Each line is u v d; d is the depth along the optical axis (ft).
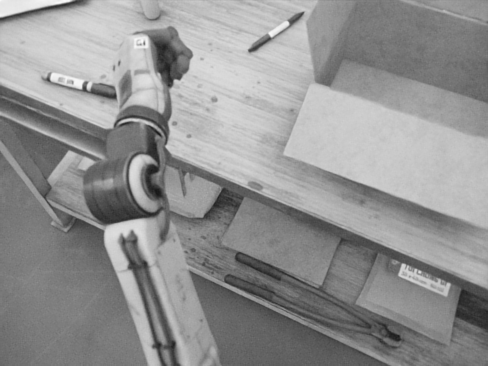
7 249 5.259
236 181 2.477
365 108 2.084
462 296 4.286
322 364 4.685
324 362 4.694
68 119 2.750
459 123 2.607
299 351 4.743
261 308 4.944
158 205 1.785
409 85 2.732
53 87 2.769
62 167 4.993
